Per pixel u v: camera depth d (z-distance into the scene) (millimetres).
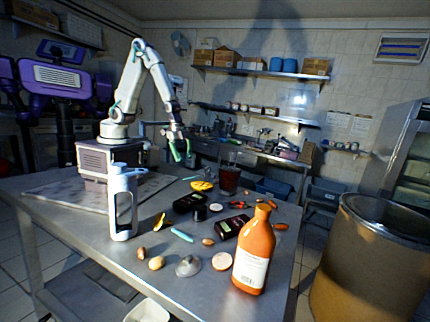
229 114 2974
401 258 840
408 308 902
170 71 3256
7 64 1482
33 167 2089
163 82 649
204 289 445
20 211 782
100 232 563
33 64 1574
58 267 1271
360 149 2350
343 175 2493
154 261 480
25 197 663
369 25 2045
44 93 1665
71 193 712
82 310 869
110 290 974
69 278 1000
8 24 2002
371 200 1233
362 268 947
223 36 2758
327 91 2369
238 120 2934
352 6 1929
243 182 2794
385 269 879
